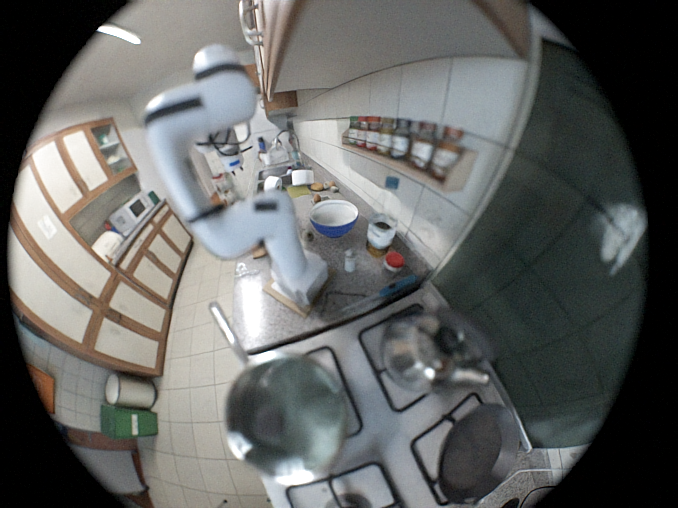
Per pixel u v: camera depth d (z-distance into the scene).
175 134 0.111
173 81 0.907
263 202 0.223
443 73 0.150
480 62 0.084
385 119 0.297
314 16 0.072
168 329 1.121
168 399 0.681
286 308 0.405
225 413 0.143
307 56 0.190
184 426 0.568
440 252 0.352
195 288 1.496
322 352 0.334
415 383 0.191
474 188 0.217
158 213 1.320
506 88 0.079
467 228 0.259
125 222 0.906
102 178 0.548
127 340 0.603
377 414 0.231
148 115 0.076
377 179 0.516
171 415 0.595
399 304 0.402
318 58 0.204
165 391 0.719
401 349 0.223
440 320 0.168
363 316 0.430
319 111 0.746
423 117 0.249
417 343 0.206
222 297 1.414
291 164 1.419
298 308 0.388
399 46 0.133
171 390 0.742
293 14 0.050
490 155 0.162
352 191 0.720
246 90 0.134
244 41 0.840
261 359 0.204
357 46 0.153
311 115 0.892
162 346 0.957
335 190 0.835
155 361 0.788
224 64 0.101
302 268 0.366
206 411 0.698
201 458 0.427
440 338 0.192
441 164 0.219
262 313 0.396
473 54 0.083
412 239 0.447
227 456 0.493
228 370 0.945
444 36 0.071
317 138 0.951
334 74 0.322
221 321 0.254
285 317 0.387
